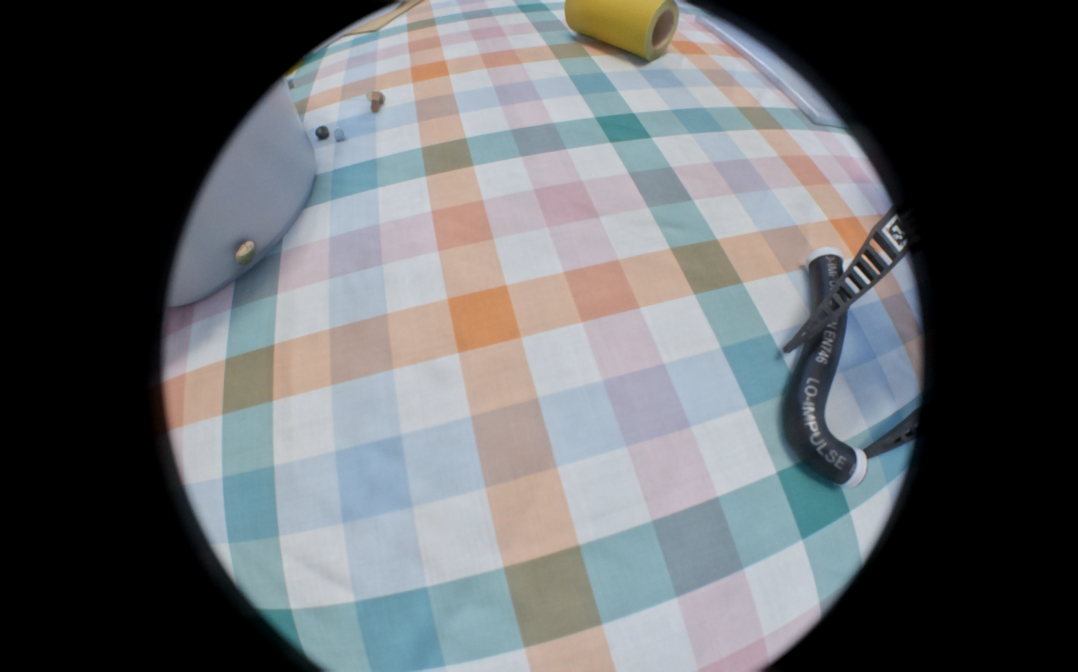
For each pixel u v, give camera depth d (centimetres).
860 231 26.1
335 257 24.1
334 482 18.3
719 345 21.7
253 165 19.2
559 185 26.8
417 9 43.2
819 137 31.3
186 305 22.7
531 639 15.6
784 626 15.4
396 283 23.2
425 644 15.3
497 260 24.0
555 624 15.9
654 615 16.0
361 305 22.6
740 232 25.3
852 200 27.6
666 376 20.8
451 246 24.4
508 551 17.2
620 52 35.9
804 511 17.8
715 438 19.4
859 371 21.1
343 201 26.3
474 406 20.0
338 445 19.1
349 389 20.3
